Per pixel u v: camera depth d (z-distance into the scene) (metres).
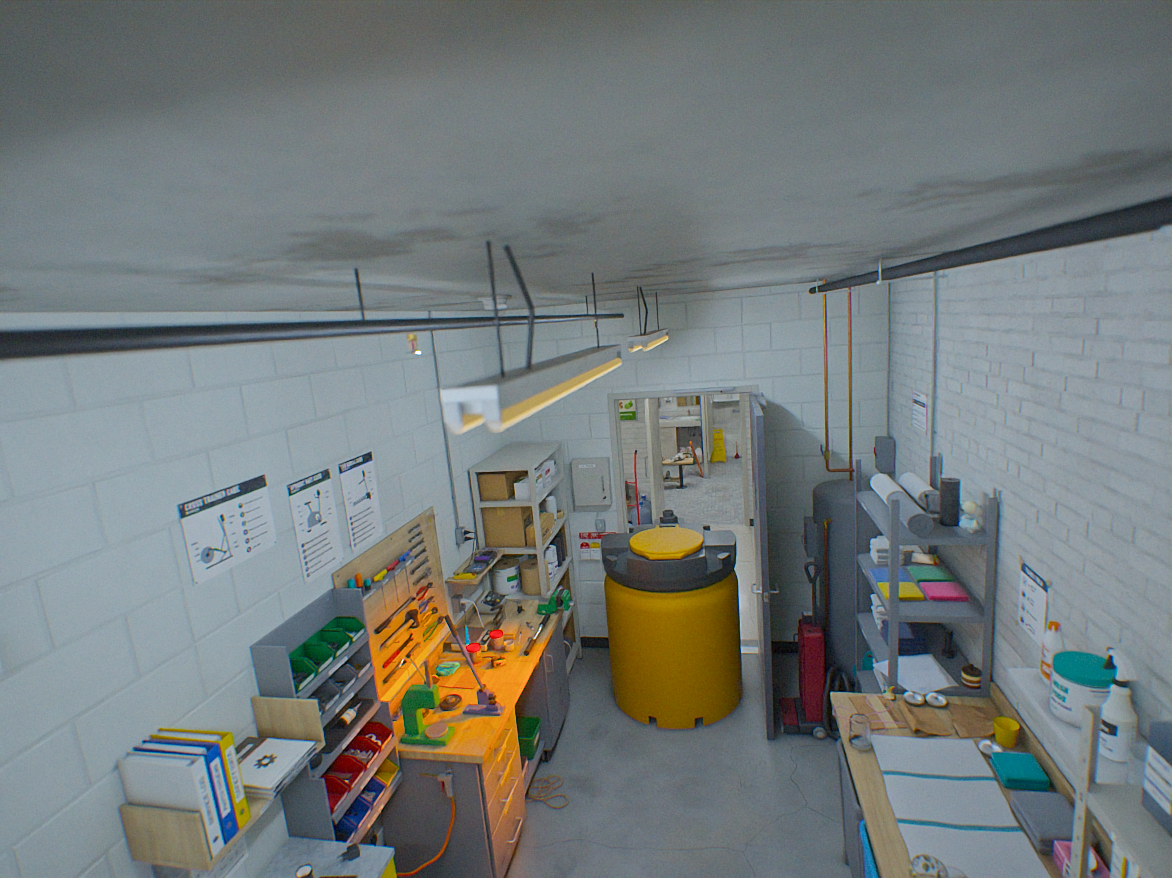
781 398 4.641
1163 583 1.707
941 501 2.948
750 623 5.538
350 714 2.620
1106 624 1.980
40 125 0.380
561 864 3.219
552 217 0.874
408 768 2.890
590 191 0.722
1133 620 1.845
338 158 0.507
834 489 4.284
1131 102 0.534
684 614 4.046
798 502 4.765
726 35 0.341
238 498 2.234
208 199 0.601
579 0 0.291
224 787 1.788
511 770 3.192
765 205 0.925
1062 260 2.140
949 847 2.091
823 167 0.697
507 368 5.028
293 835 2.397
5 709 1.484
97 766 1.695
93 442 1.729
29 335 0.650
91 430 1.725
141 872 1.803
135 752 1.766
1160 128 0.637
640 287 3.052
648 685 4.204
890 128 0.558
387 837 2.999
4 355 0.628
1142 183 1.006
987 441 2.836
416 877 3.012
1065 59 0.418
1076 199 1.139
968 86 0.459
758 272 2.654
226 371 2.210
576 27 0.318
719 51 0.362
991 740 2.578
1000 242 1.407
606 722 4.340
